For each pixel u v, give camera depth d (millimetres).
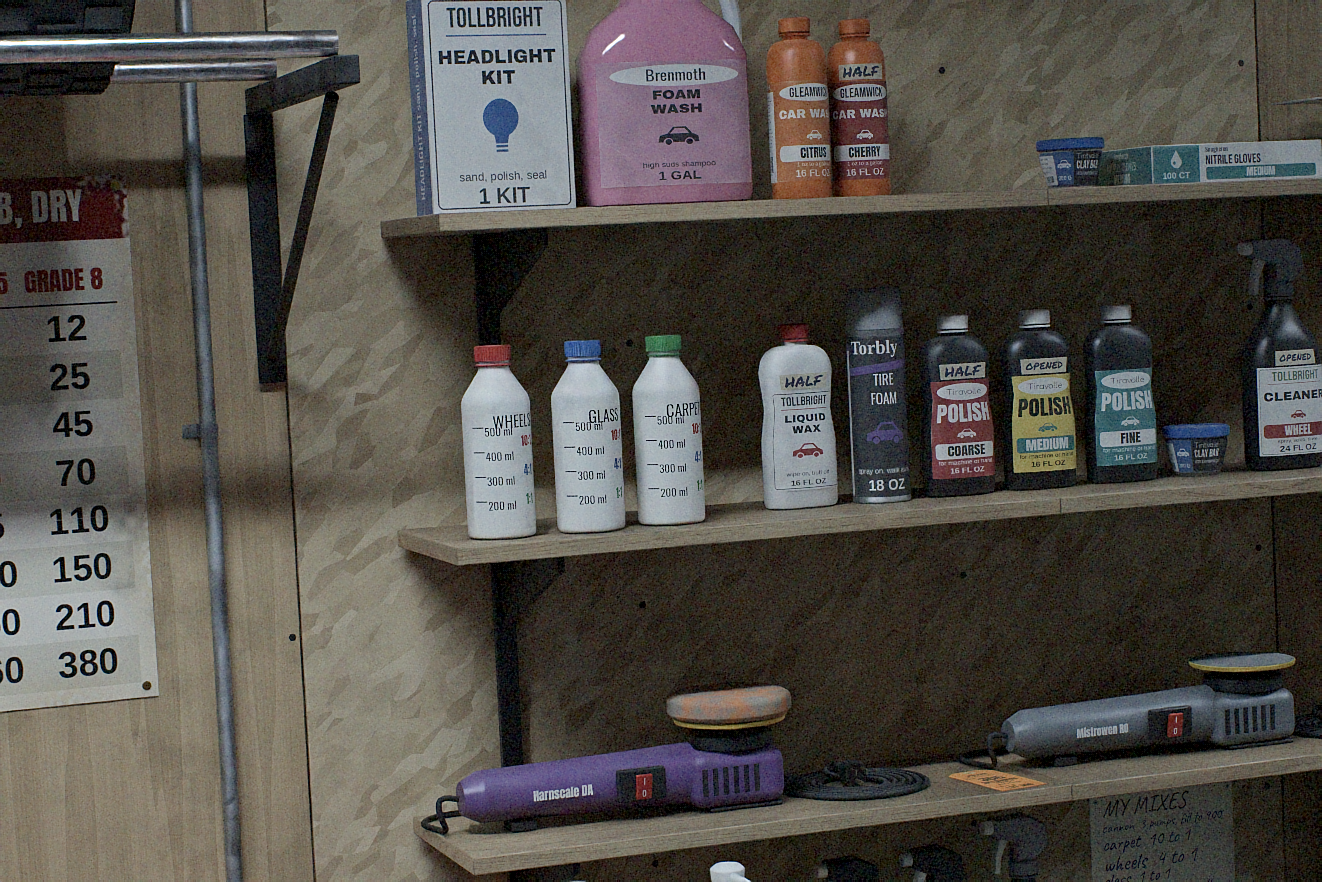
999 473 3305
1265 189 3113
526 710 3115
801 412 3044
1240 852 3442
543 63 2925
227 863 2992
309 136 3003
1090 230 3333
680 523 2930
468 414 2867
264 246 2980
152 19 2940
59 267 2916
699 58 2961
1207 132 3383
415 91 2915
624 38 2940
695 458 2936
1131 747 3197
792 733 3228
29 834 2932
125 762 2963
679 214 2874
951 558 3288
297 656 3023
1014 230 3299
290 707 3022
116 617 2952
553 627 3122
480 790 2920
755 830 2933
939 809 3006
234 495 2991
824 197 3021
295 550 3029
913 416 3264
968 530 3294
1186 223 3378
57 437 2923
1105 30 3329
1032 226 3307
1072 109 3318
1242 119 3399
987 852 3321
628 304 3136
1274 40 3409
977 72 3273
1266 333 3244
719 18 2982
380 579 3051
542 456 3109
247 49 2559
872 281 3238
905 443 3084
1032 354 3135
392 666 3060
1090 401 3188
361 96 3021
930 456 3108
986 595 3306
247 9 2974
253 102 2930
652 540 2879
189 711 2985
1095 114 3329
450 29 2886
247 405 2992
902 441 3079
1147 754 3216
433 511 3068
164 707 2975
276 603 3012
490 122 2906
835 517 2950
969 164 3275
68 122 2915
